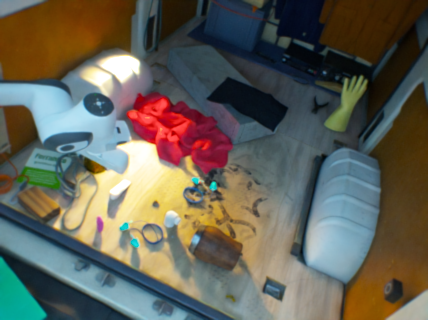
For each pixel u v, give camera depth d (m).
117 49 1.951
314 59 2.726
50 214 1.320
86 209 1.402
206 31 2.753
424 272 1.019
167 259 1.346
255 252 1.466
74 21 1.560
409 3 2.117
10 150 1.483
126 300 1.242
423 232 1.118
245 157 1.869
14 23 1.263
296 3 2.611
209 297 1.281
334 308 1.373
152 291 1.265
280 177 1.826
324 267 1.465
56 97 0.853
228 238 1.332
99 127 0.863
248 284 1.355
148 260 1.324
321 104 2.456
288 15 2.654
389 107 2.012
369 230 1.446
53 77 1.570
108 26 1.821
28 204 1.314
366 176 1.651
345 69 2.611
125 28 1.982
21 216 1.337
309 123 2.250
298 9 2.645
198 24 2.878
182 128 1.783
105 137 0.921
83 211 1.403
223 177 1.725
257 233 1.537
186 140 1.798
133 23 2.056
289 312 1.316
